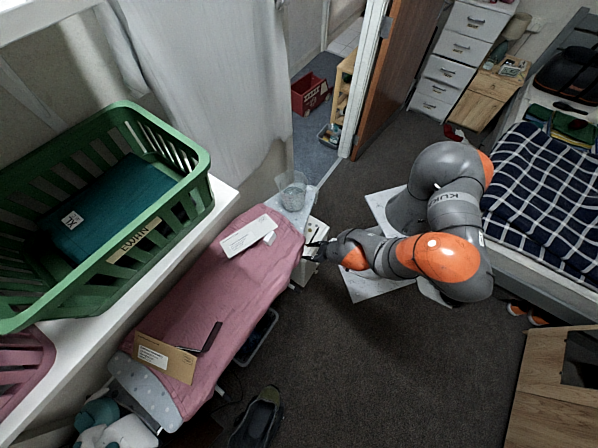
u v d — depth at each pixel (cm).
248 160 82.4
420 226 107.6
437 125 253.2
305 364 153.9
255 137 78.8
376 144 240.6
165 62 43.8
